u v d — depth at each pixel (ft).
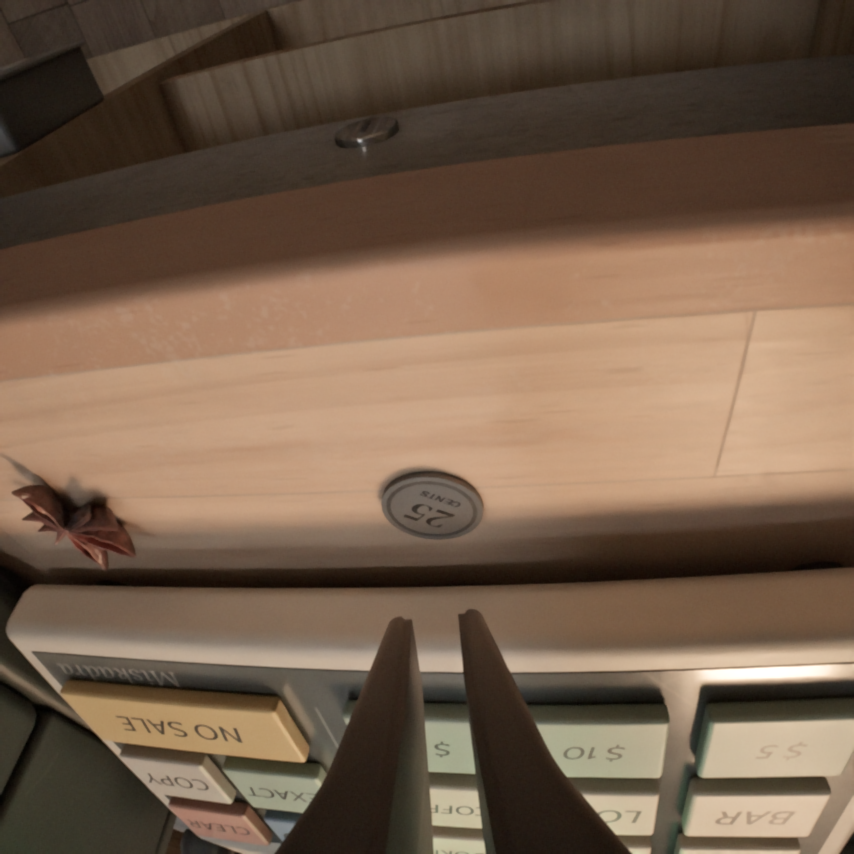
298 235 0.346
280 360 0.367
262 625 0.504
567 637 0.439
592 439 0.387
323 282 0.322
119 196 0.653
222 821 0.706
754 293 0.296
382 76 1.558
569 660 0.438
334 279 0.320
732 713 0.426
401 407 0.385
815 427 0.357
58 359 0.386
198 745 0.581
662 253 0.287
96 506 0.514
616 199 0.305
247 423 0.412
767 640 0.401
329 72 1.562
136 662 0.542
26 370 0.398
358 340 0.349
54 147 1.239
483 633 0.232
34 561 0.620
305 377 0.375
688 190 0.299
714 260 0.285
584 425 0.379
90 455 0.462
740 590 0.428
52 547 0.589
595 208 0.301
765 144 0.325
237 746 0.566
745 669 0.414
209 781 0.634
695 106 0.515
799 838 0.560
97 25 2.786
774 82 0.532
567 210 0.305
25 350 0.383
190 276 0.339
